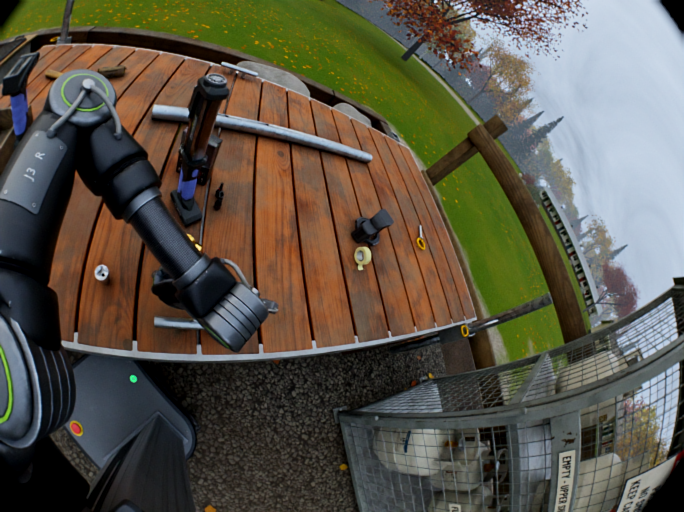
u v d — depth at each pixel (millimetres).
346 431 904
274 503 621
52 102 83
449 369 1634
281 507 621
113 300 344
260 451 743
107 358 446
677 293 275
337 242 790
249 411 817
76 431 254
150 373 540
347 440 882
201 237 548
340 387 1102
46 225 90
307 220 750
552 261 972
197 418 685
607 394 238
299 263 660
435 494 893
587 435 529
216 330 227
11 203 55
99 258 352
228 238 568
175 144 581
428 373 1486
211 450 641
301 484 733
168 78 660
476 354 1246
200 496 492
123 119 491
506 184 1229
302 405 954
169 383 692
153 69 629
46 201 89
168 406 496
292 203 745
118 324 332
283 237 668
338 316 652
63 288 273
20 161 61
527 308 790
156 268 431
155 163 519
